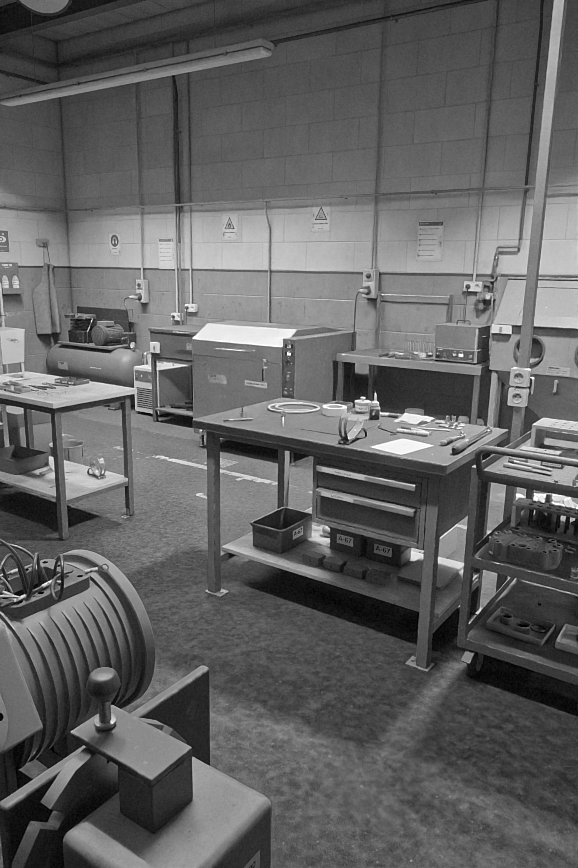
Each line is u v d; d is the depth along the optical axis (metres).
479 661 2.610
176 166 6.864
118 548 3.773
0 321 7.511
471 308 5.486
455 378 5.672
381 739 2.273
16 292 7.514
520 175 5.090
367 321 6.035
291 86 6.028
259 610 3.115
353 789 2.052
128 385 7.273
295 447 2.770
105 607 1.133
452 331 5.069
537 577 2.354
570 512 2.744
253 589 3.318
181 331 6.412
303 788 2.053
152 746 0.722
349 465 2.695
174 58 5.129
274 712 2.401
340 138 5.856
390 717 2.385
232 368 5.539
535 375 4.709
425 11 5.170
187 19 6.522
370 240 5.874
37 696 1.000
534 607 2.877
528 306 2.824
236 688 2.535
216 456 3.113
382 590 2.890
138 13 6.672
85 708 1.087
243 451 5.814
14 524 4.097
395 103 5.526
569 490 2.238
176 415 7.181
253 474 5.169
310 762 2.161
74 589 1.117
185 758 0.717
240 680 2.584
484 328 5.045
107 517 4.236
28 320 7.794
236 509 4.413
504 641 2.608
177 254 7.146
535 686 2.578
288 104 6.078
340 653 2.777
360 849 1.841
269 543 3.265
